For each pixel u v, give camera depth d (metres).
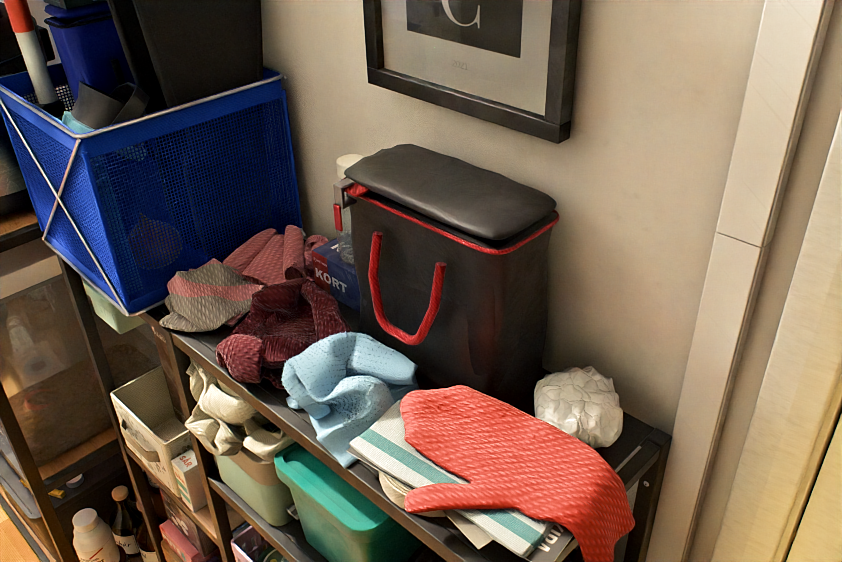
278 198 1.013
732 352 0.651
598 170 0.692
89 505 1.776
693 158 0.621
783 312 0.606
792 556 0.720
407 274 0.760
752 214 0.587
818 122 0.541
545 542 0.615
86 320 1.159
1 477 1.775
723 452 0.724
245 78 0.928
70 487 1.746
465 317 0.723
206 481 1.042
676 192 0.645
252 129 0.960
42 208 1.030
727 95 0.579
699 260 0.656
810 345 0.600
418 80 0.780
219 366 0.846
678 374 0.724
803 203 0.572
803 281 0.583
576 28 0.634
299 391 0.752
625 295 0.730
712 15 0.563
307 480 0.836
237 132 0.930
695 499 0.752
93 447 1.460
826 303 0.577
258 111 0.939
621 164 0.672
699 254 0.654
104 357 1.207
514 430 0.697
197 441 1.000
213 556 1.380
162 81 0.852
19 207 1.214
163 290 0.943
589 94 0.665
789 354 0.617
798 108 0.533
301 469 0.849
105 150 0.823
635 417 0.786
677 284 0.682
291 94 0.981
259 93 0.929
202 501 1.175
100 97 0.826
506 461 0.669
